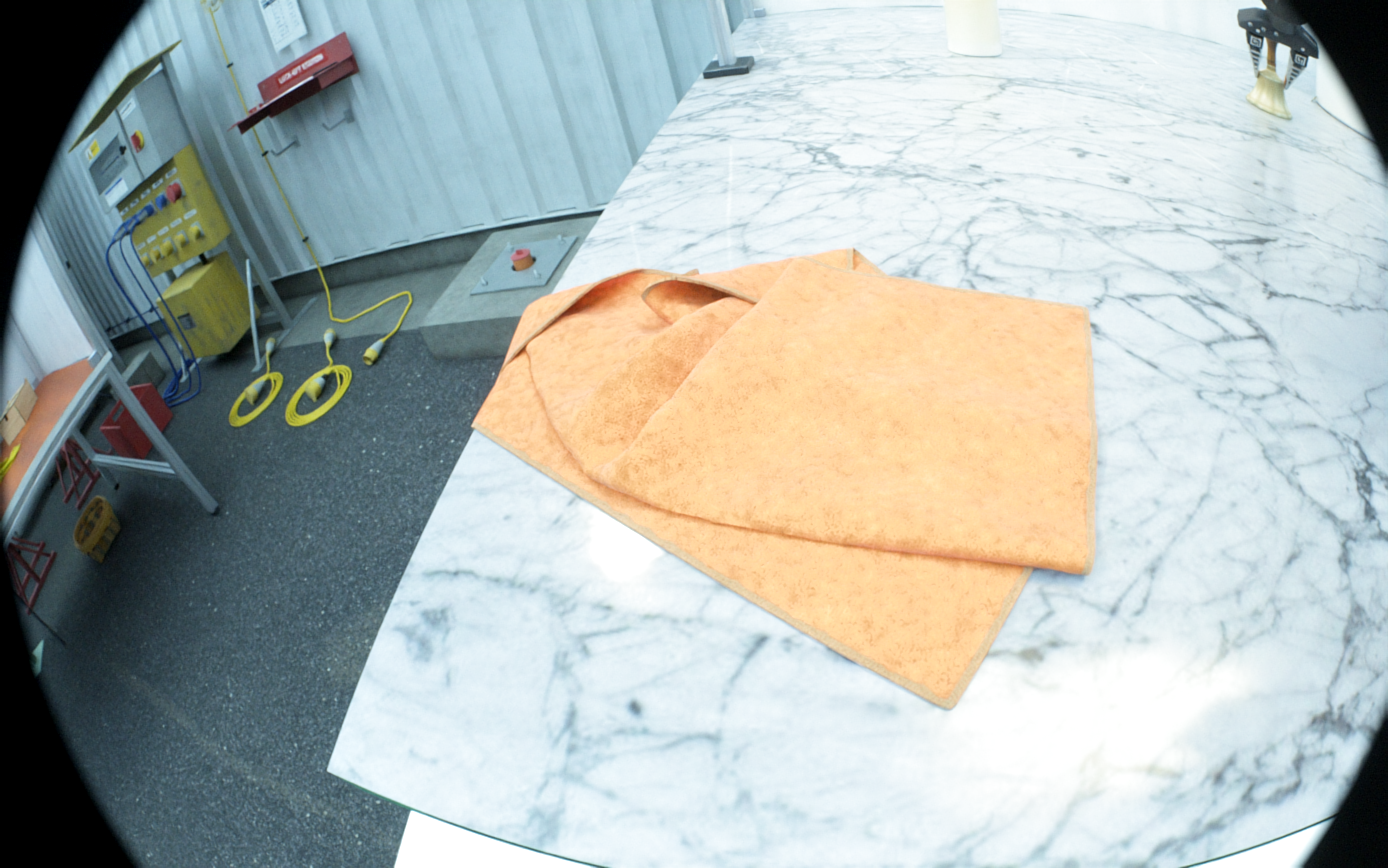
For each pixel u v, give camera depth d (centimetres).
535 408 35.8
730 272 37.9
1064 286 34.9
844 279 37.6
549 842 19.7
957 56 71.2
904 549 24.9
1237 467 23.8
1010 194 43.3
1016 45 74.4
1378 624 15.6
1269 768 14.6
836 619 23.9
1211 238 36.1
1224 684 17.7
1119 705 18.8
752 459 29.7
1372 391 23.5
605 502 30.1
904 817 18.3
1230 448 24.6
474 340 193.6
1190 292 32.5
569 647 25.4
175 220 201.1
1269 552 20.4
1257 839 12.9
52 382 144.1
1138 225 38.3
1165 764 16.6
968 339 32.9
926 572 24.4
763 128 59.5
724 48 75.3
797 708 22.0
